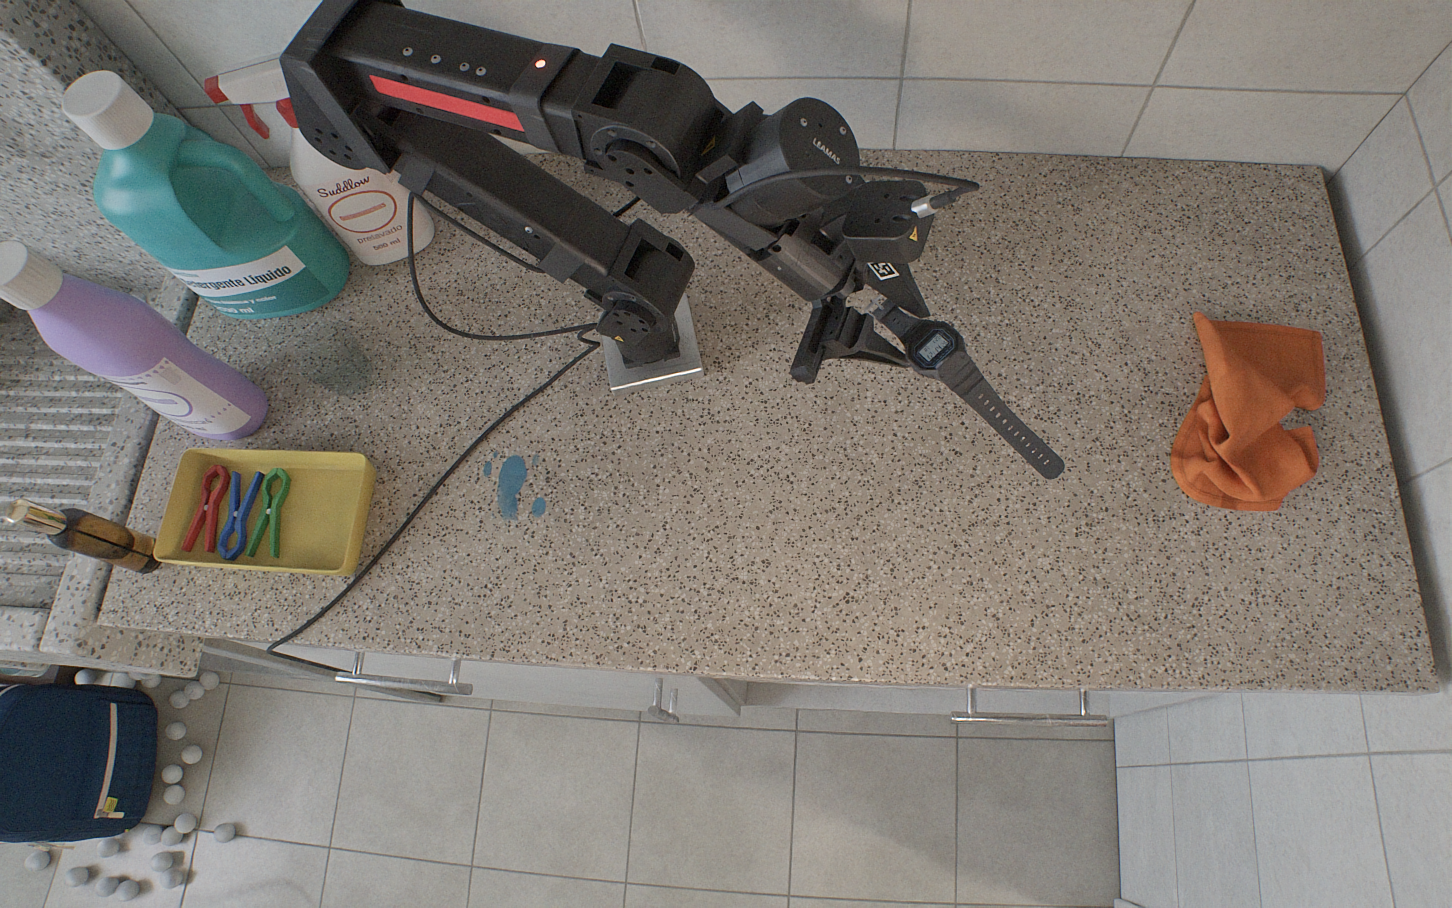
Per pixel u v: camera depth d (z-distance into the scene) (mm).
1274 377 749
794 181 462
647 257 676
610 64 487
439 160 591
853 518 743
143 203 688
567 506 767
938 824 1466
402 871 1501
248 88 653
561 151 520
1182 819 1179
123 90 625
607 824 1509
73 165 832
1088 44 728
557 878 1481
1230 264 804
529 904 1467
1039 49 739
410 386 825
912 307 636
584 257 648
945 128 848
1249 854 981
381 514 779
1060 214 838
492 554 756
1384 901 735
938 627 704
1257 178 838
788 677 700
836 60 773
